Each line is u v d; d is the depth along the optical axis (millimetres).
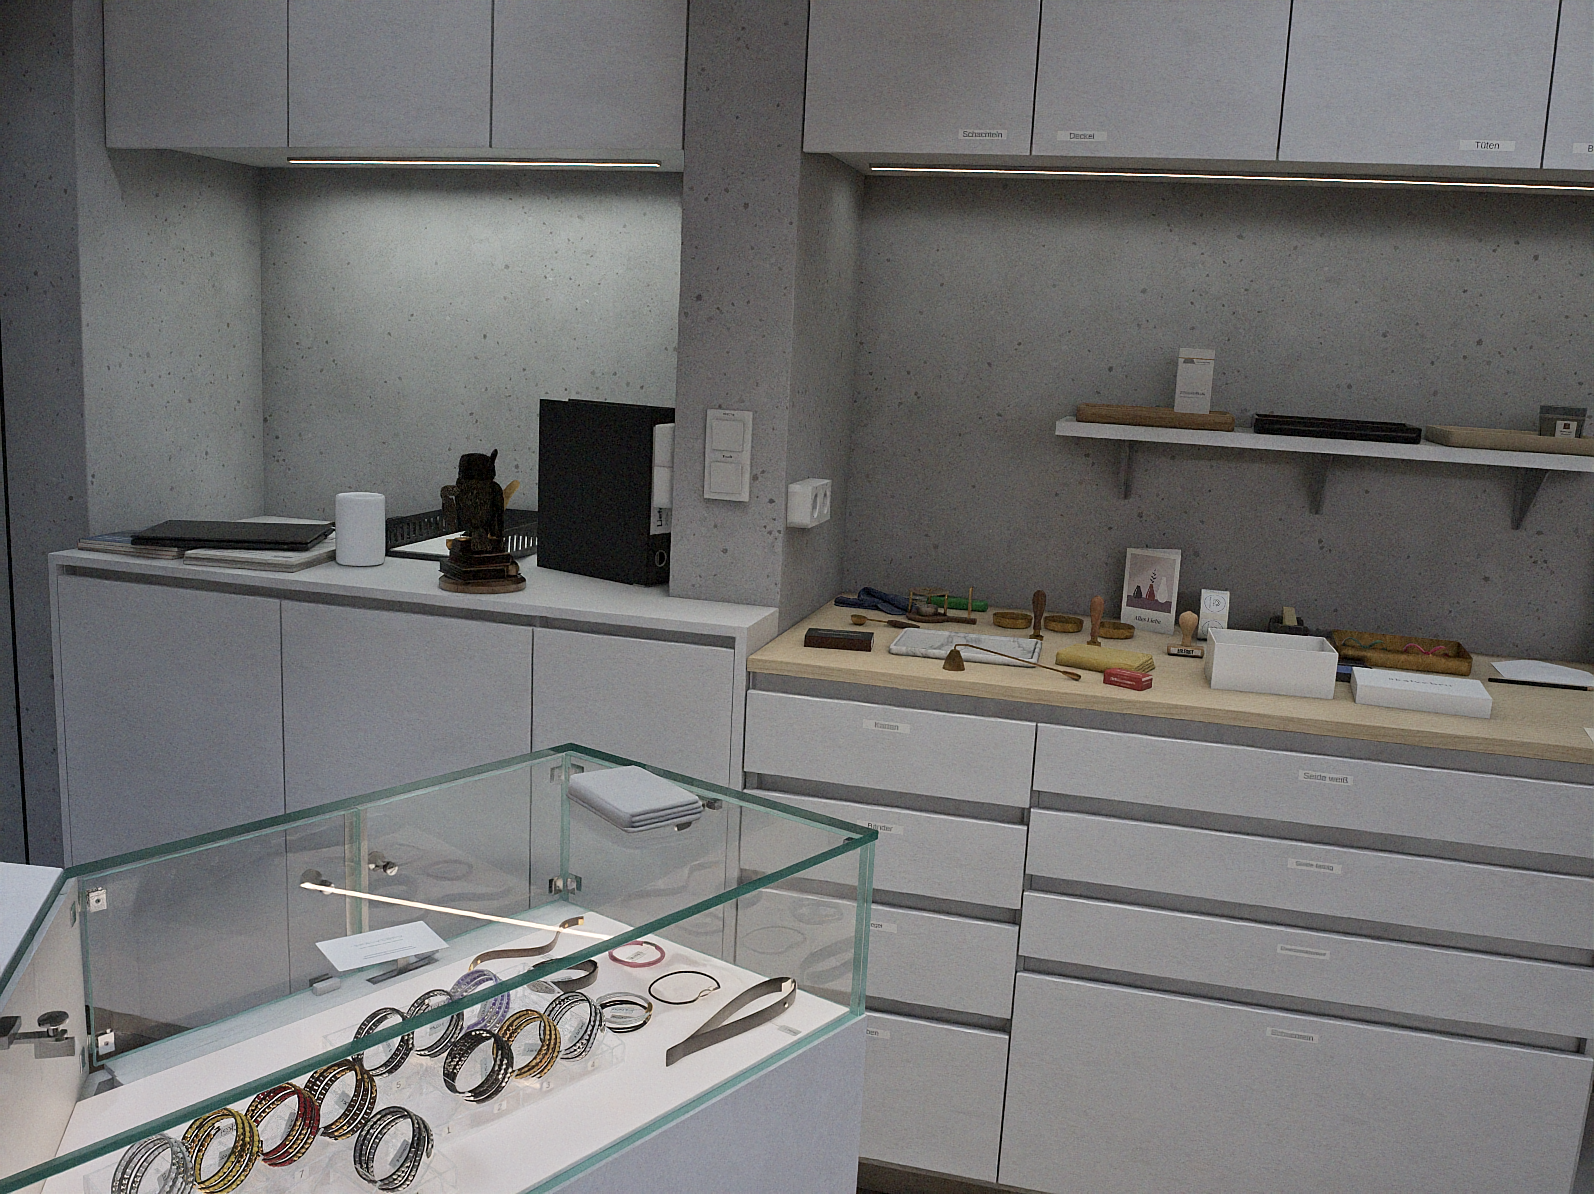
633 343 2849
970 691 2113
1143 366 2593
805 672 2177
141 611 2493
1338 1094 2063
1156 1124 2146
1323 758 1991
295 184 2993
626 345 2853
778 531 2340
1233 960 2073
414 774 2395
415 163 2737
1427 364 2463
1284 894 2037
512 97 2339
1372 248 2456
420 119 2388
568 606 2280
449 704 2354
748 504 2346
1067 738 2085
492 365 2939
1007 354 2655
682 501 2376
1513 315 2412
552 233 2856
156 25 2496
